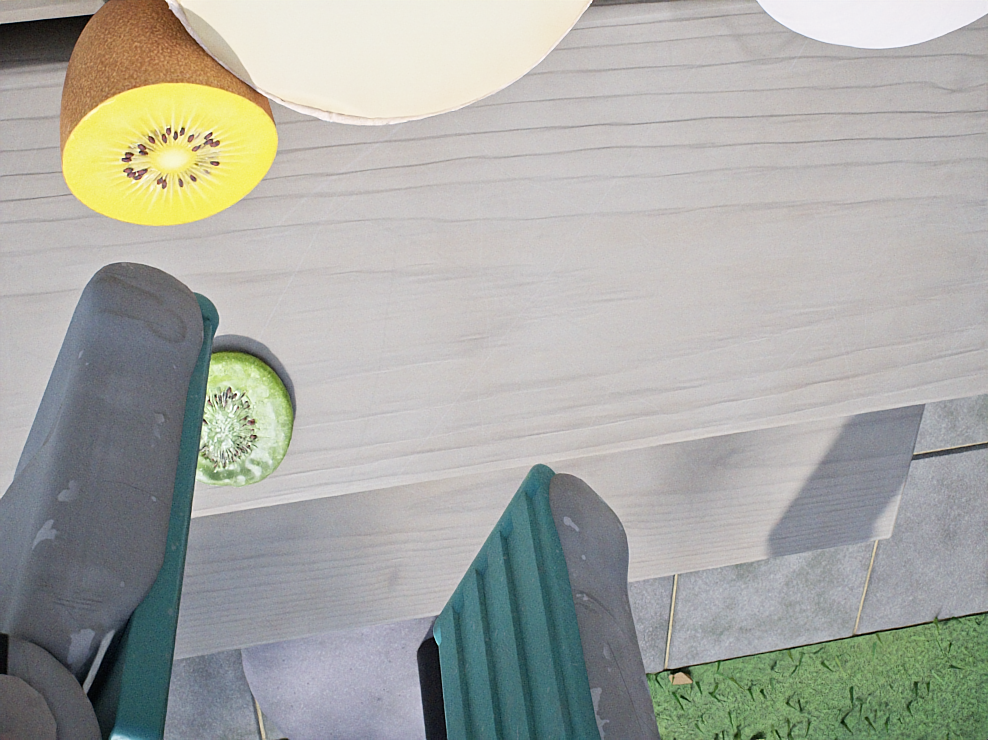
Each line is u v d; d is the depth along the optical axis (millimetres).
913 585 1756
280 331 367
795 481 904
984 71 361
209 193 307
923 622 1817
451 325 377
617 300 383
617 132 350
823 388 421
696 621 1710
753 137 359
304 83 286
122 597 92
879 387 425
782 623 1747
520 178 352
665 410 413
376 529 853
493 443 407
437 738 1407
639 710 121
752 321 398
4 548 98
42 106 315
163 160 290
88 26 281
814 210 378
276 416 378
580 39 331
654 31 334
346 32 281
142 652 91
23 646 84
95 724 84
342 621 899
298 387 379
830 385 420
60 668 85
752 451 878
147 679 90
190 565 840
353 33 281
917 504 1659
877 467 911
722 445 869
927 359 422
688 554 927
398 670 1516
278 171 337
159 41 273
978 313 414
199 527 822
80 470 98
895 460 911
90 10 304
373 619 904
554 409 404
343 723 1569
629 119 348
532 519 133
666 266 379
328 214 347
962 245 396
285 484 401
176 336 112
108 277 113
